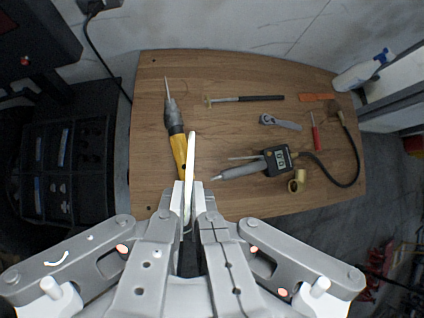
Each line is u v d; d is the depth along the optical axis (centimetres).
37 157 41.5
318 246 140.1
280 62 52.2
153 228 6.0
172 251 5.2
